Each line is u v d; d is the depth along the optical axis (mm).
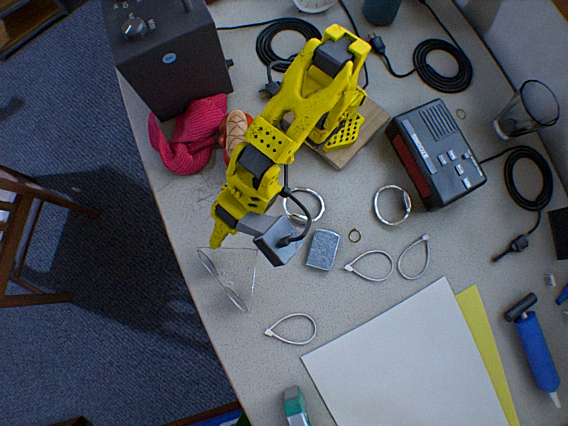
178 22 403
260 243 370
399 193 571
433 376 512
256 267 550
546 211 564
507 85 612
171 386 1195
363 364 518
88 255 1284
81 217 1312
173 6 408
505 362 515
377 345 523
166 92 504
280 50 621
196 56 455
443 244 555
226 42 625
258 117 344
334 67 329
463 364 515
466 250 553
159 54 415
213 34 426
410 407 503
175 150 564
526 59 559
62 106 1407
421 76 607
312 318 535
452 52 620
